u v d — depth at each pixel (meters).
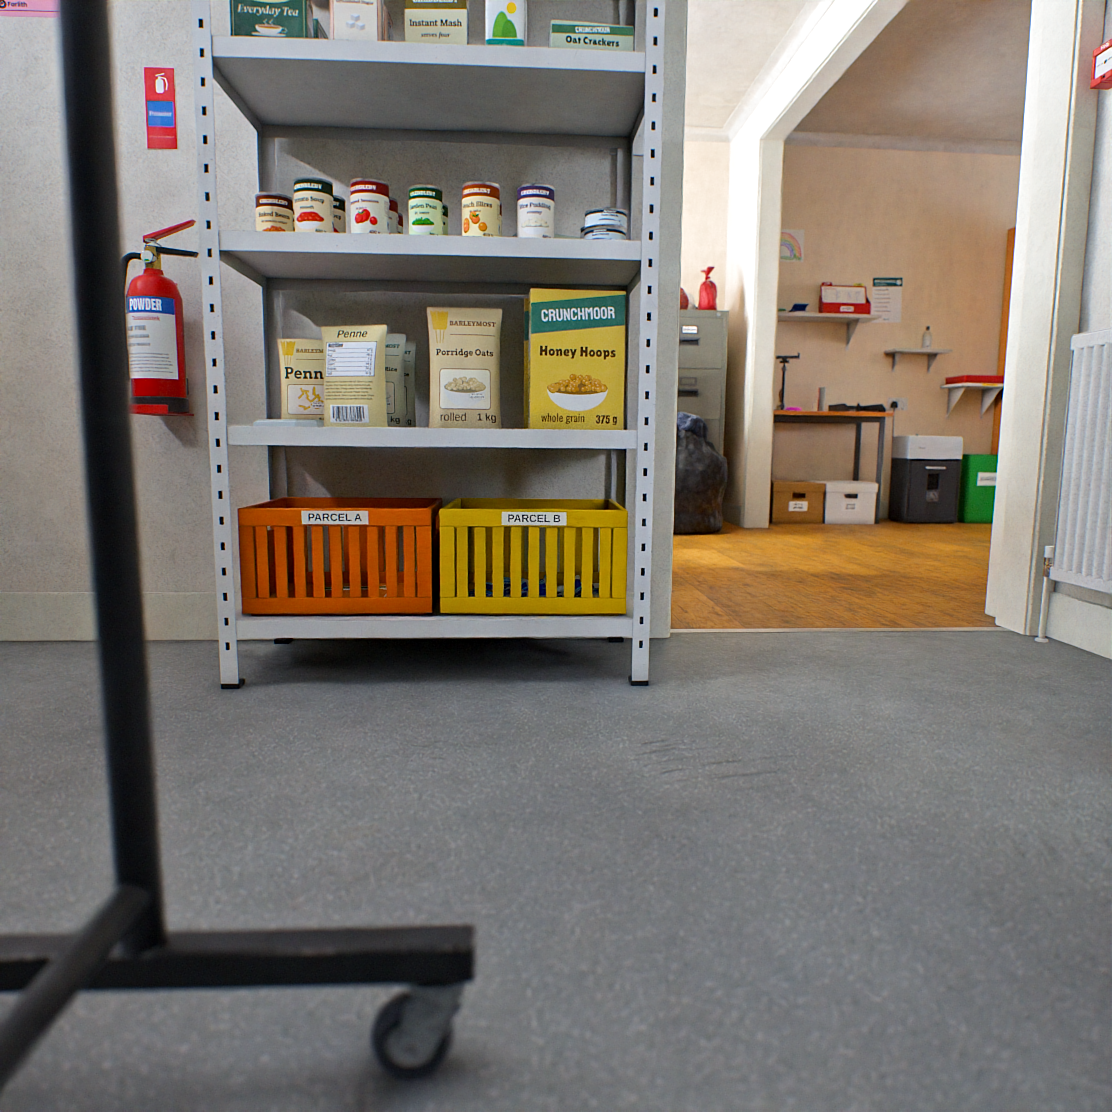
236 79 1.581
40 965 0.577
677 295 1.932
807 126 5.111
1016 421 2.154
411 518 1.596
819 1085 0.612
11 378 1.874
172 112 1.815
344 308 1.901
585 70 1.534
